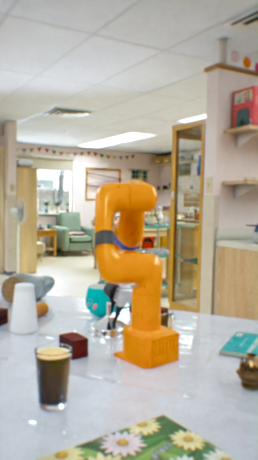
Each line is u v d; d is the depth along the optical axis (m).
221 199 3.157
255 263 2.822
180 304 3.501
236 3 2.593
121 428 0.831
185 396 0.971
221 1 2.571
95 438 0.794
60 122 6.712
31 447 0.761
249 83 3.224
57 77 4.243
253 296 2.840
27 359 1.178
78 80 4.334
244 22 2.844
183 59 3.630
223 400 0.957
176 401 0.946
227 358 1.217
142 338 1.132
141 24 2.930
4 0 2.617
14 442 0.775
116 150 10.286
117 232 1.364
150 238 8.287
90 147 9.899
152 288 1.168
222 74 3.094
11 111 5.941
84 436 0.800
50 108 5.668
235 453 0.755
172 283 3.585
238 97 3.077
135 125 6.839
